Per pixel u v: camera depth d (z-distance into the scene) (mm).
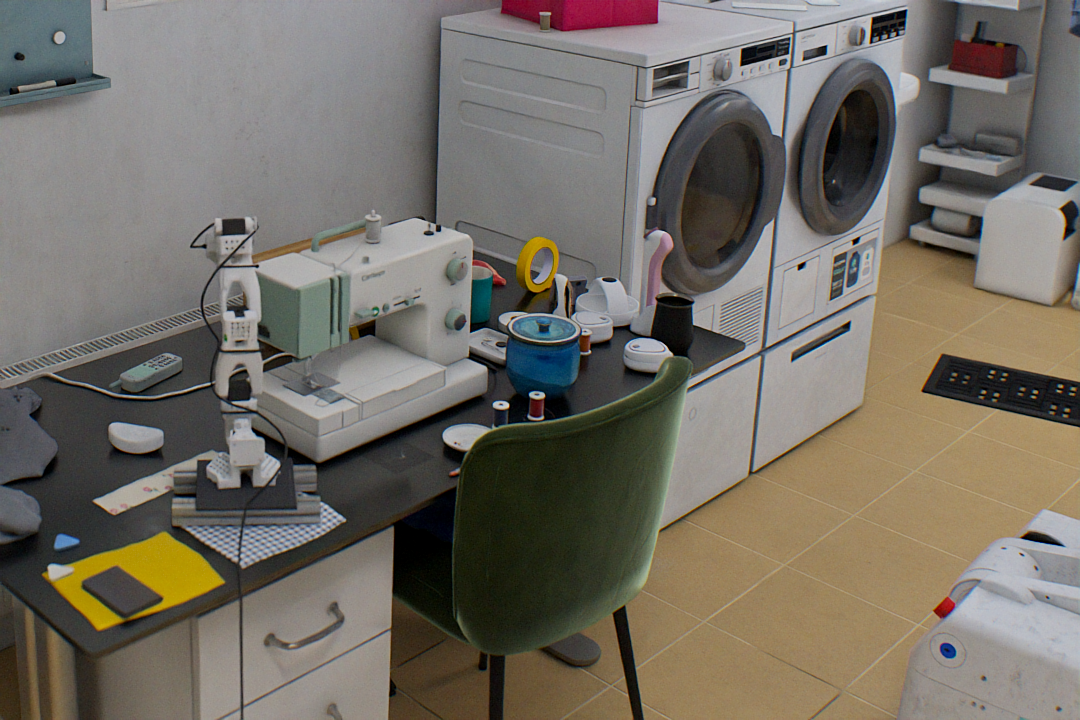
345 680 2161
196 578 1880
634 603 3014
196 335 2704
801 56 3293
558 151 3098
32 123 2699
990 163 4958
